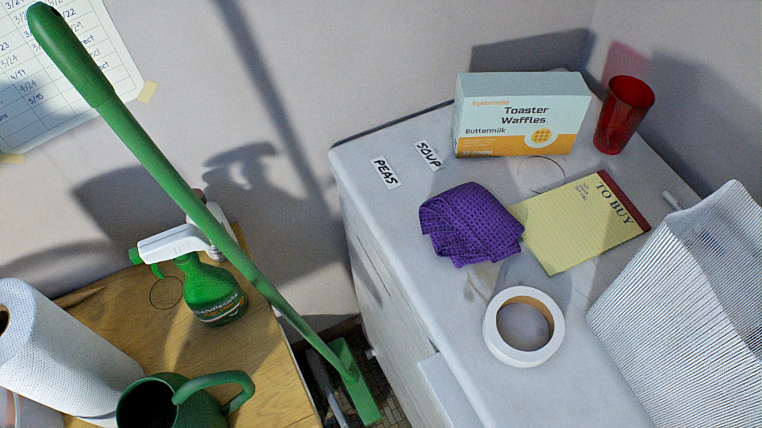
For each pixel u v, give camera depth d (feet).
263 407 2.092
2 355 1.311
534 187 2.335
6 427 1.999
